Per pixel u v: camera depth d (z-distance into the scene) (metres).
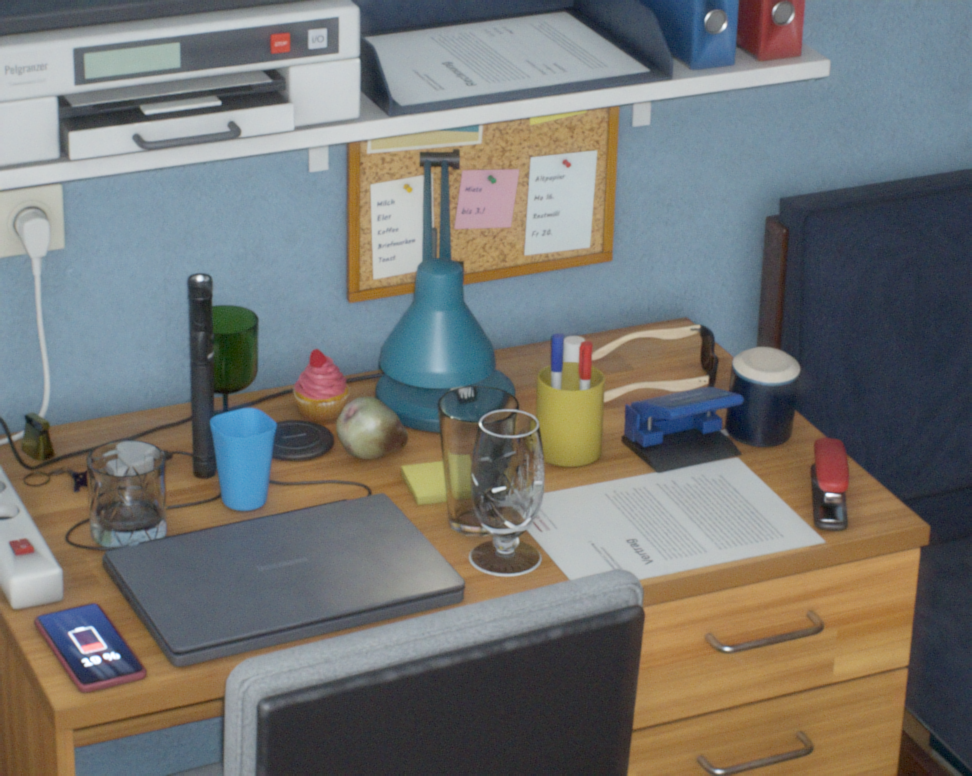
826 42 3.515
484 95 2.976
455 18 3.189
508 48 3.110
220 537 2.979
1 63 2.709
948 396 3.656
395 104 2.944
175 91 2.812
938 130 3.647
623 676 2.687
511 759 2.670
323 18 2.836
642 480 3.175
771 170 3.560
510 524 2.953
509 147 3.371
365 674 2.540
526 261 3.448
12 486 3.040
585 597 2.654
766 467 3.215
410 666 2.557
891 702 3.200
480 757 2.648
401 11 3.156
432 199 3.354
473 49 3.103
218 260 3.275
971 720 3.366
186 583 2.891
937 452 3.682
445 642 2.592
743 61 3.109
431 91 2.979
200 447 3.132
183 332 3.294
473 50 3.100
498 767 2.666
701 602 3.018
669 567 2.999
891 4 3.534
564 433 3.180
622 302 3.545
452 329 2.957
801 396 3.579
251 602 2.860
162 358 3.296
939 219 3.560
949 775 3.398
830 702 3.160
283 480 3.152
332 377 3.279
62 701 2.730
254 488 3.069
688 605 3.012
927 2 3.556
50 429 3.247
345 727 2.548
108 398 3.287
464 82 3.007
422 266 2.959
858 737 3.201
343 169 3.296
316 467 3.182
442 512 3.096
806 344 3.552
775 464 3.222
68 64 2.739
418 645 2.580
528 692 2.637
